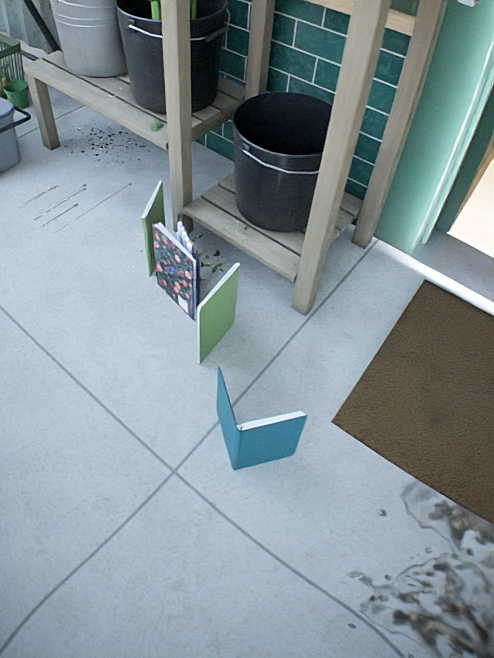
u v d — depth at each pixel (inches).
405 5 40.68
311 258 43.27
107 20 51.79
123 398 41.90
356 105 32.31
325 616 30.32
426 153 46.92
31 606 29.91
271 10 47.91
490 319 48.36
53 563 32.16
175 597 31.16
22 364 43.73
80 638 28.84
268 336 46.81
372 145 50.60
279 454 38.02
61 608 29.96
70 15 51.29
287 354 45.51
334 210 39.30
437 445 39.14
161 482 37.16
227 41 55.74
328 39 47.44
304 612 30.54
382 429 40.14
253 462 37.82
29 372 43.21
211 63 49.22
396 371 44.02
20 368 43.44
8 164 62.73
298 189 45.42
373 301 50.24
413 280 52.43
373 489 37.16
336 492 37.00
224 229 50.06
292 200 46.43
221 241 55.46
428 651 29.14
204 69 48.93
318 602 31.05
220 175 63.91
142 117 51.12
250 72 52.47
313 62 49.92
